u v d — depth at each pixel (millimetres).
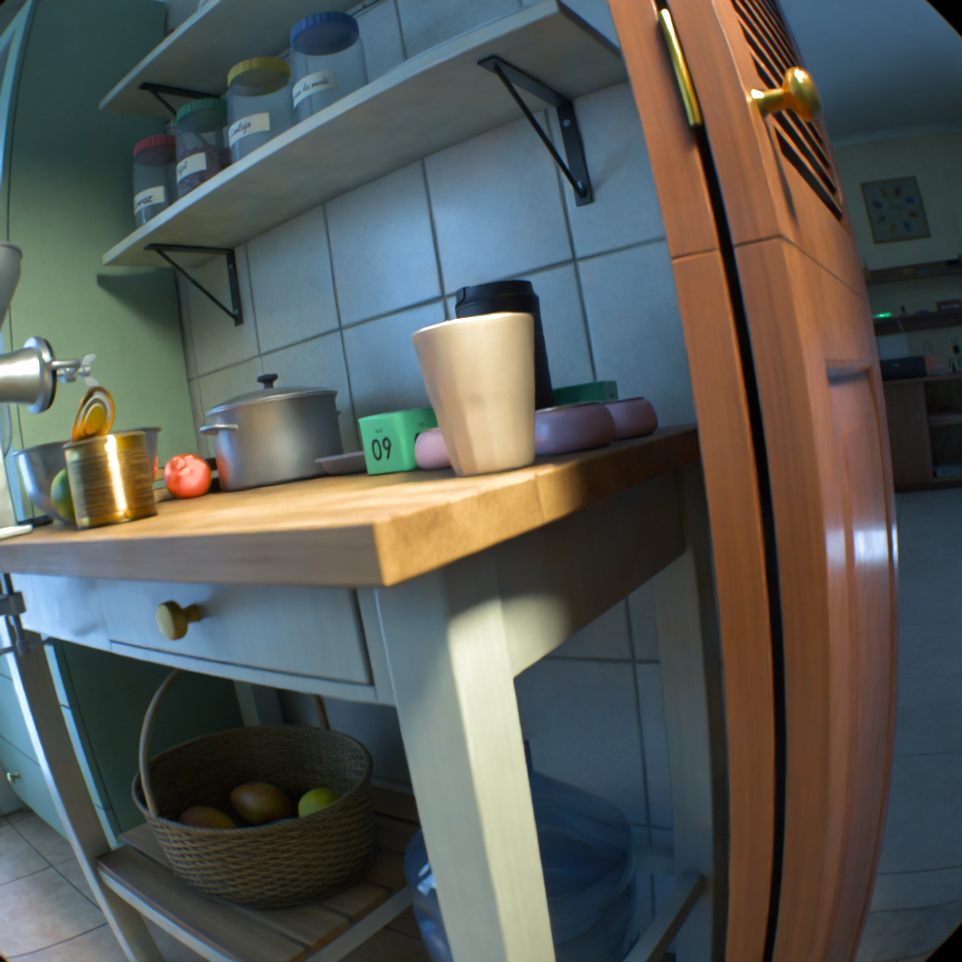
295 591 475
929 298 4218
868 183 4294
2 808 1557
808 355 319
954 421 3903
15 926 1007
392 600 419
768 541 353
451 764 413
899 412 4124
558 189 851
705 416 344
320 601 462
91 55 1130
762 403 328
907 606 2195
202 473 948
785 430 323
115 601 644
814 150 575
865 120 3963
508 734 434
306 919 777
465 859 420
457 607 404
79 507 596
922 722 1403
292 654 489
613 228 819
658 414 826
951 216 3982
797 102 302
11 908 1079
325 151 870
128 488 604
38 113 1048
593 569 564
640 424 640
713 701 765
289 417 919
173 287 1316
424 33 921
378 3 960
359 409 1096
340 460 867
